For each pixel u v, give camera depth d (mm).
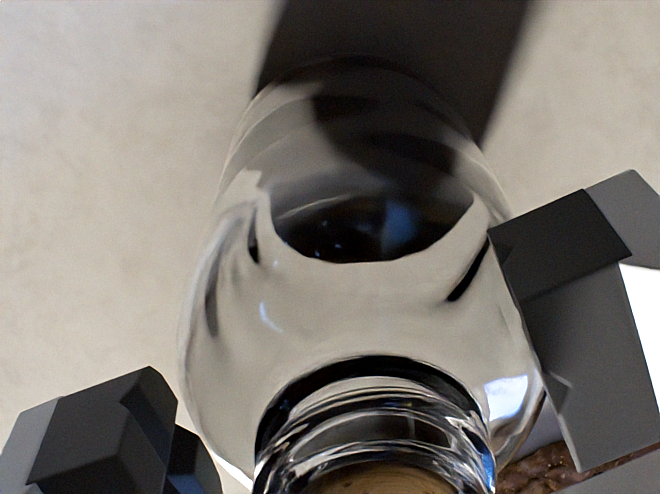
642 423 74
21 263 162
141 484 76
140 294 165
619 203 76
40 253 162
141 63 150
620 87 152
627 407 73
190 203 159
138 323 167
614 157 156
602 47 149
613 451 75
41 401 173
